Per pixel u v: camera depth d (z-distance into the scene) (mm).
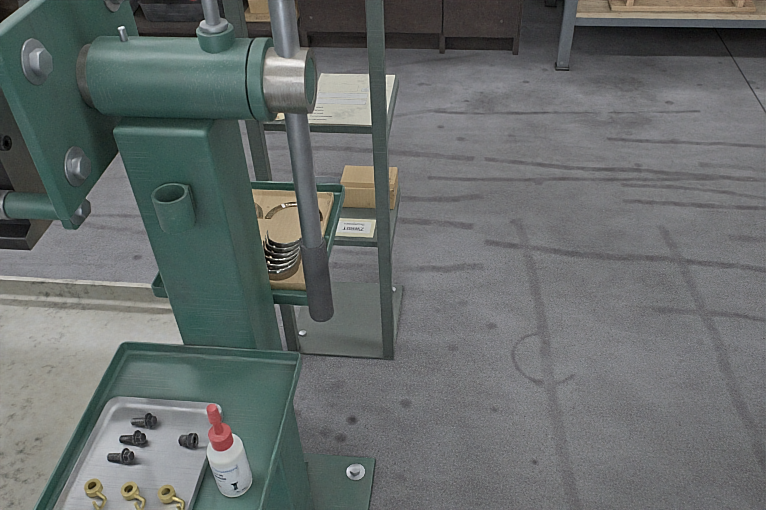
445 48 2762
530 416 1435
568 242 1849
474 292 1716
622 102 2404
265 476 697
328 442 1402
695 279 1727
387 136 1194
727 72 2547
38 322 1125
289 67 592
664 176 2064
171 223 642
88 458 714
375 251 1845
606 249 1823
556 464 1349
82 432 739
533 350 1569
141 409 760
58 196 596
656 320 1627
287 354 801
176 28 2787
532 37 2827
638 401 1455
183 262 724
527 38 2821
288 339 1550
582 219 1921
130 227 1956
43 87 565
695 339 1579
